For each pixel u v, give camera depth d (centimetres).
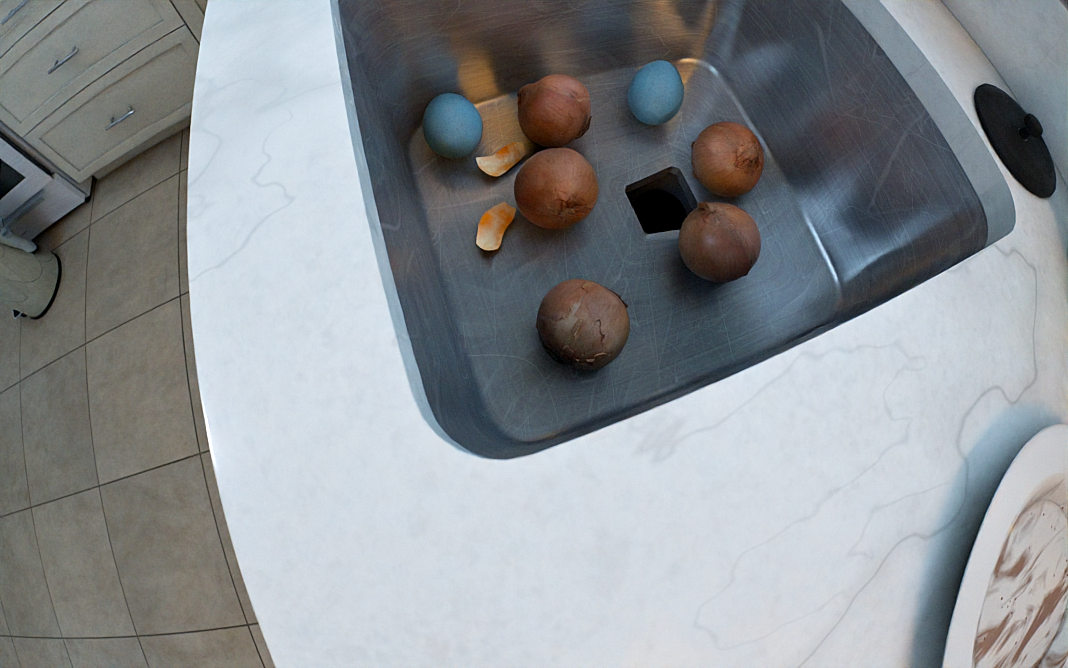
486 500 17.0
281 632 15.2
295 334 18.6
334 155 21.0
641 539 16.7
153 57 94.5
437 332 32.3
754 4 40.7
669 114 45.5
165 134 128.6
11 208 96.6
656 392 41.0
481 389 40.9
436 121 42.2
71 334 110.2
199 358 18.2
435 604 15.8
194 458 102.3
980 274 20.1
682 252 41.1
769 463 17.4
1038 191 21.7
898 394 18.2
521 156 46.3
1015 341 19.0
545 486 17.2
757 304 43.6
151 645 86.1
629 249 45.0
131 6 77.2
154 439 103.0
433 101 43.5
